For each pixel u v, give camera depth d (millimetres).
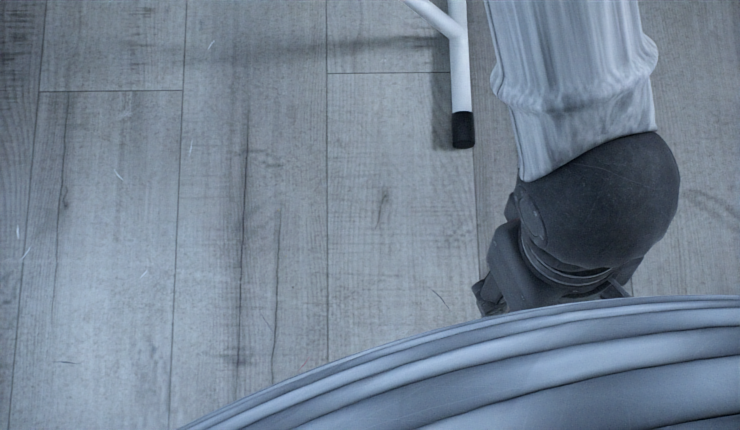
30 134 1532
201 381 1421
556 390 141
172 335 1441
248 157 1525
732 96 1565
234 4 1604
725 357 143
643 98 622
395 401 146
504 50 610
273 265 1474
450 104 1555
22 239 1482
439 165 1524
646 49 616
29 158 1520
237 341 1439
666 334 151
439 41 1588
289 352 1435
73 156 1522
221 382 1421
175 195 1505
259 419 155
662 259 1483
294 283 1466
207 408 1410
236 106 1550
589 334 153
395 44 1585
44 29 1586
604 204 631
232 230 1489
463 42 1561
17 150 1524
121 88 1557
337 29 1592
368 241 1487
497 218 1500
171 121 1541
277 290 1462
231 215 1496
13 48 1576
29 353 1430
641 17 1605
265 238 1486
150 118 1542
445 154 1530
